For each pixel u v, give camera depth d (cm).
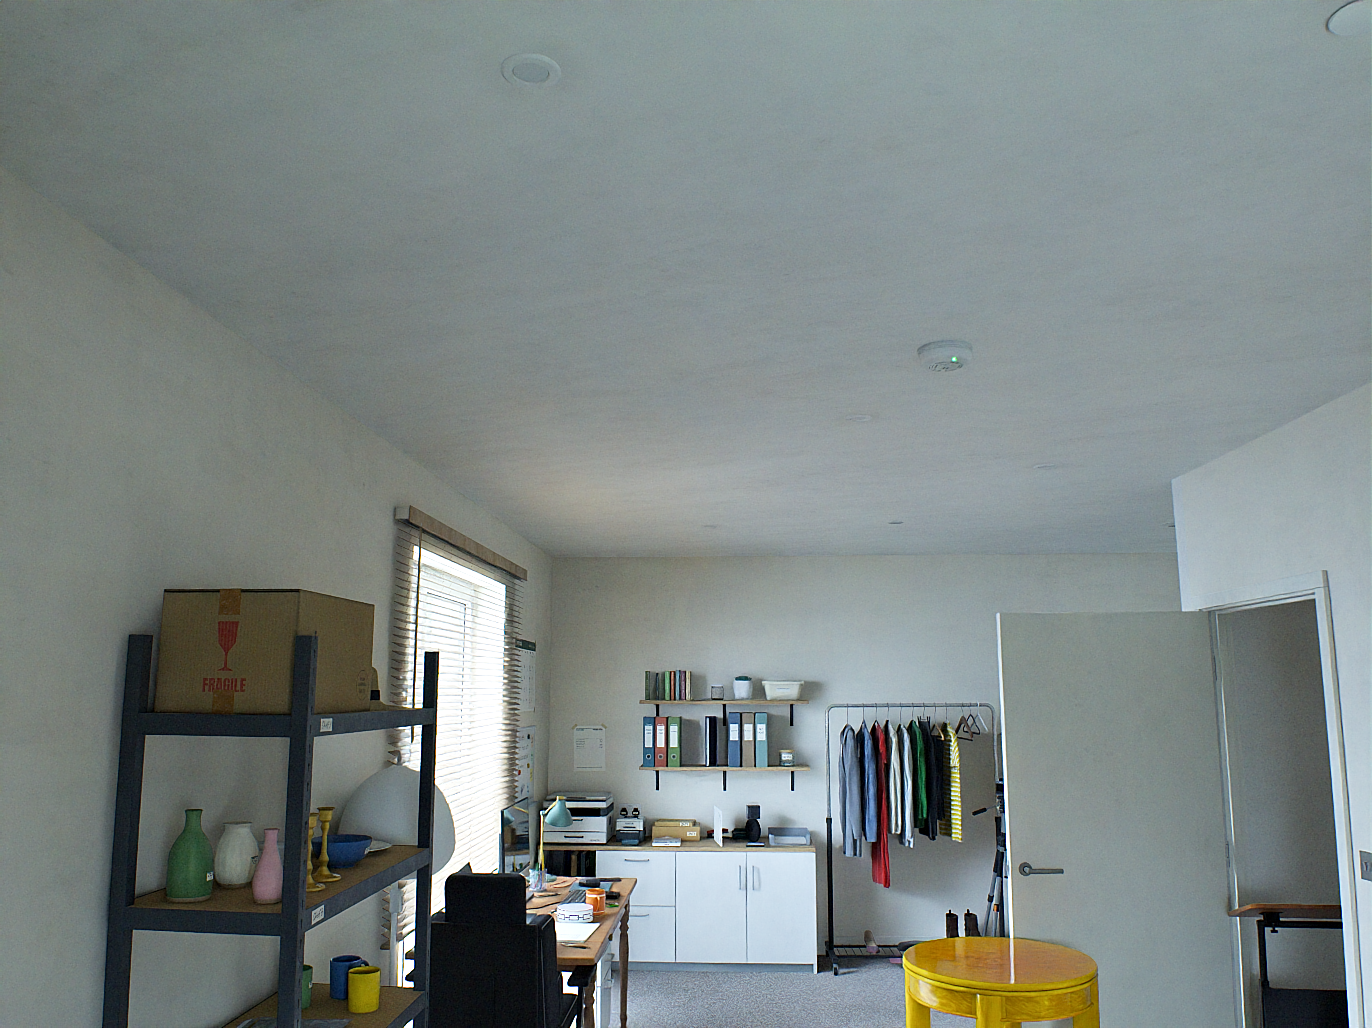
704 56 144.7
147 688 206.5
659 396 316.2
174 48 140.9
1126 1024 378.4
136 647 205.4
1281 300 234.4
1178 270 218.3
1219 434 361.4
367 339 263.6
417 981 272.9
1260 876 401.6
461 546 447.1
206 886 204.7
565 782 677.7
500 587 559.9
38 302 182.3
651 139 167.2
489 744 545.0
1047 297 234.6
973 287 229.1
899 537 611.9
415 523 383.1
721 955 606.7
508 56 144.4
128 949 196.7
